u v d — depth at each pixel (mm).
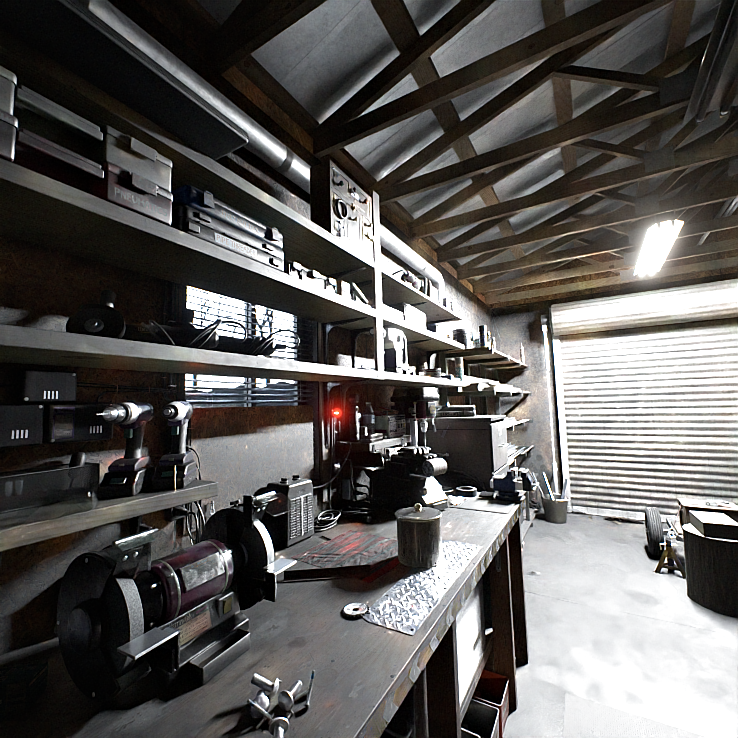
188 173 1063
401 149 2351
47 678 738
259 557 972
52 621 928
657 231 2761
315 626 922
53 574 936
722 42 1339
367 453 2132
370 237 1807
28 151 743
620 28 1862
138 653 621
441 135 2337
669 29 2101
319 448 1861
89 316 948
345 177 1666
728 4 1199
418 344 2789
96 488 936
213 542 923
